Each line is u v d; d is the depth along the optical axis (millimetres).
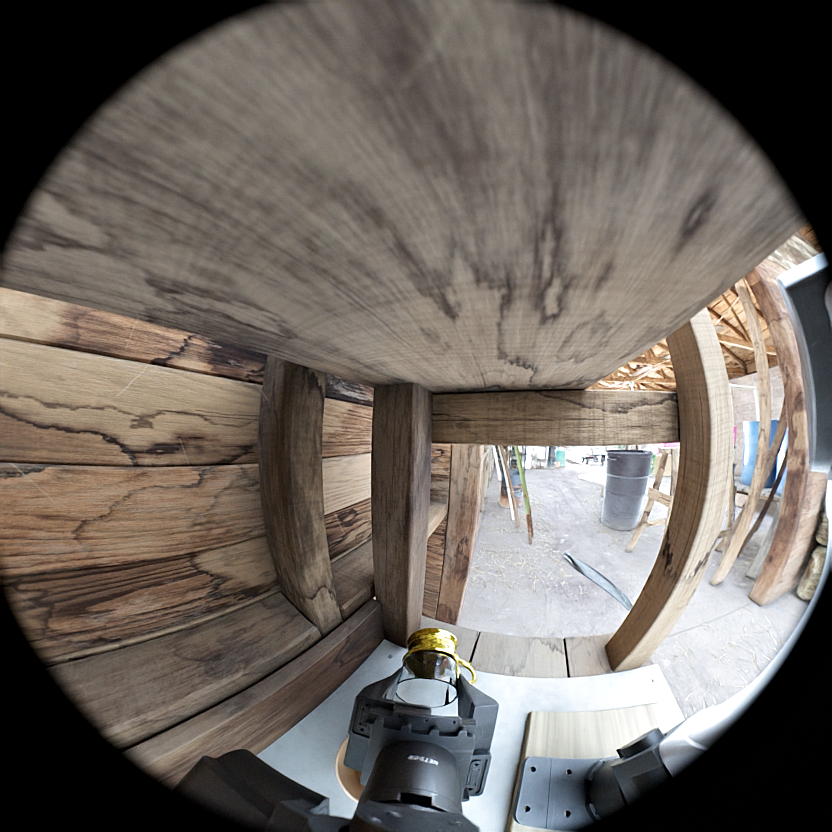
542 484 3335
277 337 91
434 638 134
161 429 78
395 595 191
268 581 153
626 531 993
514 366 134
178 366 92
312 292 59
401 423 205
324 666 82
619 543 887
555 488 2954
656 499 583
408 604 184
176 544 68
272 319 72
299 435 150
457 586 530
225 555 116
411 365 149
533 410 195
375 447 219
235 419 155
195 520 96
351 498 321
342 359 135
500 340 96
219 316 56
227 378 146
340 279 54
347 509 313
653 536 682
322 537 161
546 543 1331
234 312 58
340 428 307
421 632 148
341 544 289
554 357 106
